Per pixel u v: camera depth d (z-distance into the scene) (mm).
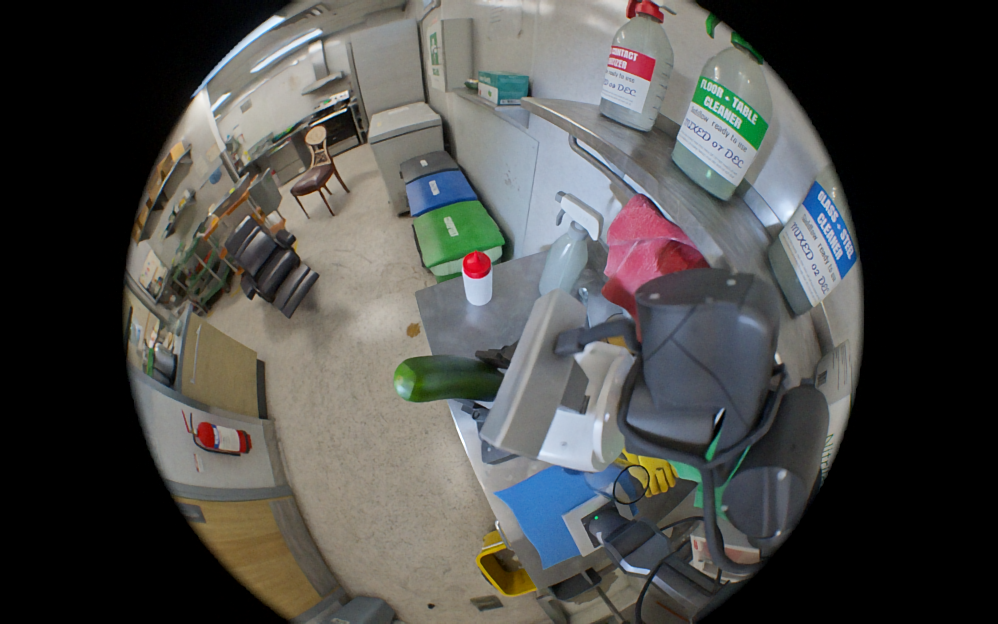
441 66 635
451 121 1335
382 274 1665
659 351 80
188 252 816
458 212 1058
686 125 111
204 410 436
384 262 1718
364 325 1471
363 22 999
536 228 858
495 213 1231
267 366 1274
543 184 684
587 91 322
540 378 107
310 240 1888
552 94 419
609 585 576
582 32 197
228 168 867
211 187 814
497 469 374
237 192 967
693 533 180
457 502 995
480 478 365
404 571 710
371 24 986
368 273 1671
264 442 867
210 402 545
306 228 1988
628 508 305
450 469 1088
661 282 96
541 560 271
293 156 2388
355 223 1958
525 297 541
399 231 1876
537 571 257
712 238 104
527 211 864
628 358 136
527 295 544
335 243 1842
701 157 113
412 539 851
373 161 2609
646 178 138
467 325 507
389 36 854
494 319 515
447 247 956
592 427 118
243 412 837
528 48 355
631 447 102
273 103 1449
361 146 2996
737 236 110
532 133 598
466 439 400
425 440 1159
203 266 1150
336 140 2668
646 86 131
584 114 198
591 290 554
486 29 408
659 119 220
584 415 126
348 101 2391
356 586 537
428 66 1251
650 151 159
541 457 134
